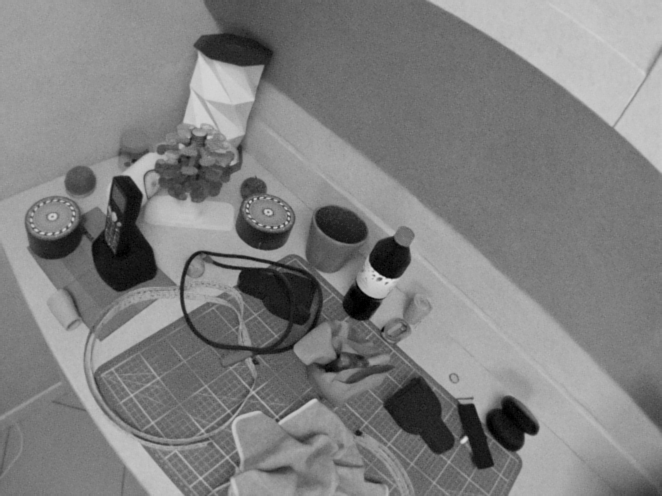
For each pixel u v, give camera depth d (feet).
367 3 2.218
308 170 2.955
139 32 2.200
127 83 2.423
